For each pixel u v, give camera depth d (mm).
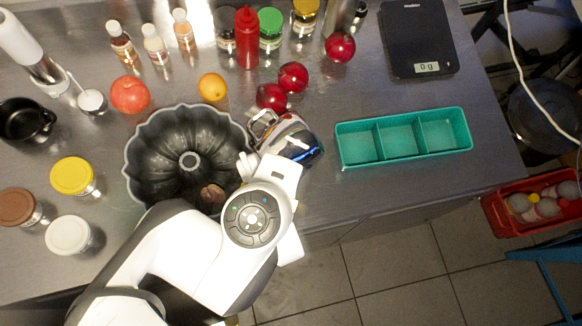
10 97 1032
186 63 1095
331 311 1777
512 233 1789
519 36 1839
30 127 1008
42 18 1018
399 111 1107
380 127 1080
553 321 1844
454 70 1132
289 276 1801
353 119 1091
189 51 1104
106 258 950
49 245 890
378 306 1798
